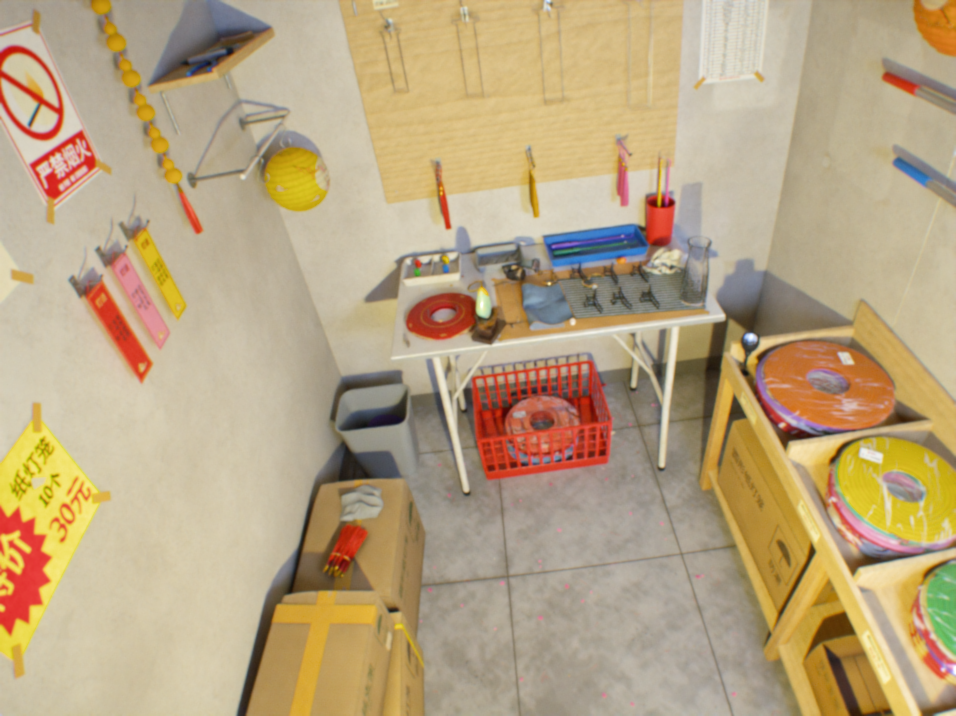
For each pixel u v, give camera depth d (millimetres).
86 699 802
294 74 1677
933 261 1296
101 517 917
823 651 1351
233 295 1535
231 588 1309
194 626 1133
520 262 1970
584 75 1718
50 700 733
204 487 1263
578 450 2303
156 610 1020
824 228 1766
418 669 1634
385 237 2054
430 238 2068
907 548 1127
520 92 1742
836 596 1561
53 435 836
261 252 1760
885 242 1471
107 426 968
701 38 1669
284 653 1300
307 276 2138
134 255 1107
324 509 1812
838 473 1262
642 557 1913
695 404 2415
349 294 2201
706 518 1994
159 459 1109
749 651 1625
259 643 1397
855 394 1450
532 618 1799
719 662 1614
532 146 1856
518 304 1820
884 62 1345
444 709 1613
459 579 1935
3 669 668
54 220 888
